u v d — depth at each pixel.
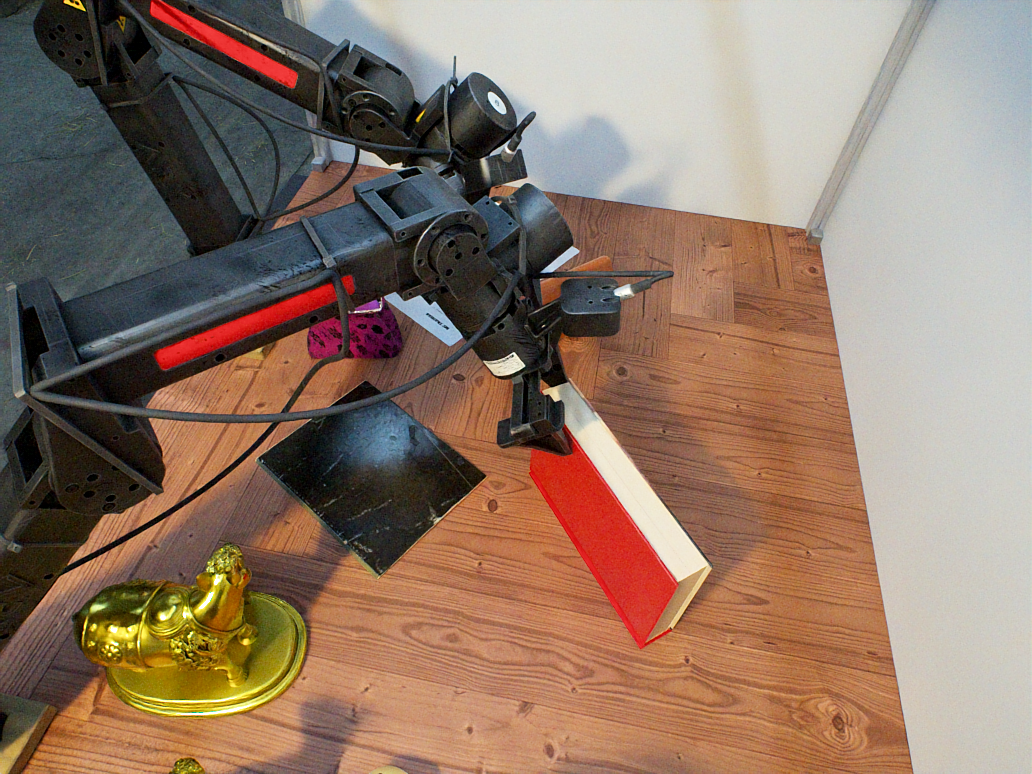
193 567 0.657
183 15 0.541
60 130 2.456
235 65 0.569
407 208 0.430
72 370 0.319
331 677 0.596
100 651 0.494
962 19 0.706
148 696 0.562
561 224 0.496
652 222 1.057
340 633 0.622
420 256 0.429
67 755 0.549
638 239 1.027
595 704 0.591
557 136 1.021
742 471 0.758
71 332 0.348
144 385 0.374
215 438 0.757
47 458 0.372
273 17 0.569
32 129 2.452
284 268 0.387
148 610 0.499
